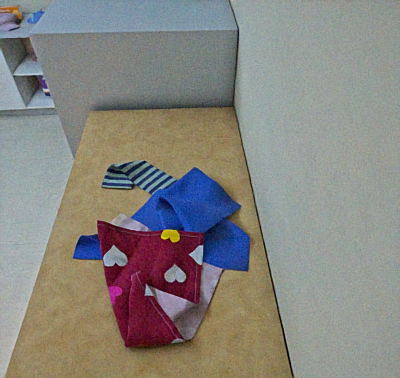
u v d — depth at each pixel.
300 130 0.361
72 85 0.803
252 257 0.541
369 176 0.226
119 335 0.455
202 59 0.776
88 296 0.494
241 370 0.425
